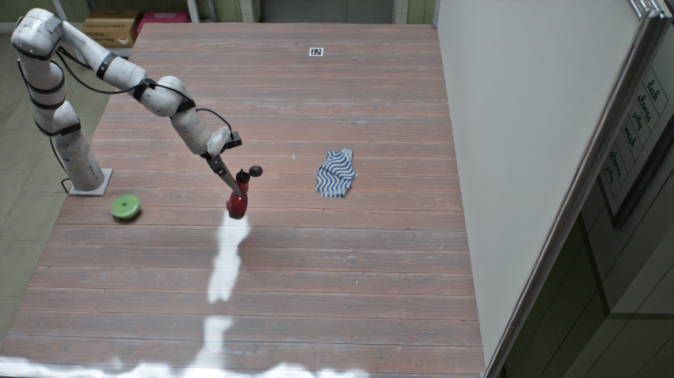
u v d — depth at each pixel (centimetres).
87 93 339.3
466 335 152.1
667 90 100.8
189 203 182.7
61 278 164.6
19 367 146.9
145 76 134.3
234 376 145.2
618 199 119.9
